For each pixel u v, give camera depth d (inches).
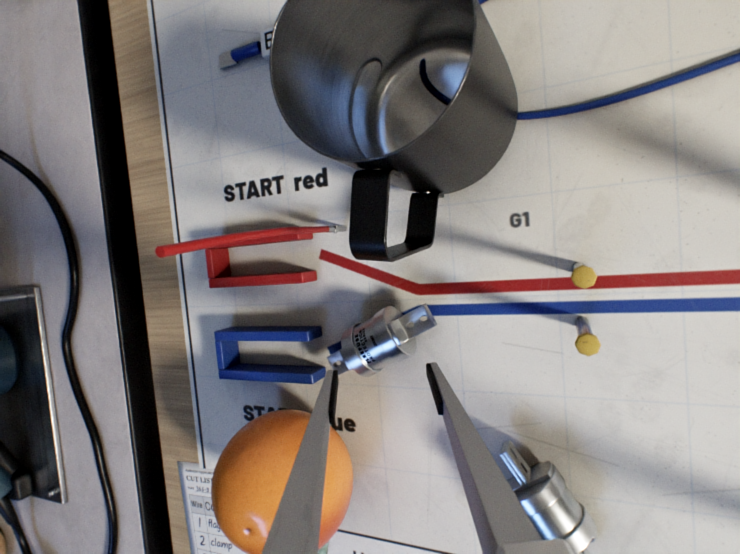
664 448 7.45
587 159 7.54
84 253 14.87
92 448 15.64
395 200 9.05
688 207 7.01
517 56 7.85
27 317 16.24
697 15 6.74
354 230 5.66
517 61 7.85
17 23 15.25
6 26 15.52
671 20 6.88
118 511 15.35
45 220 15.60
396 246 7.07
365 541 10.09
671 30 6.89
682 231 7.07
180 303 11.86
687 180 6.98
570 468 8.10
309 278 9.68
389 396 9.51
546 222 7.90
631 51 7.13
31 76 15.20
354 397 9.87
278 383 10.72
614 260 7.50
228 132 10.66
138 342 15.12
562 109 7.51
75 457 16.11
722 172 6.79
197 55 10.85
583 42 7.40
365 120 8.50
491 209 8.27
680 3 6.81
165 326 12.18
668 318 7.25
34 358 16.29
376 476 9.82
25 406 16.82
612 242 7.49
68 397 15.96
